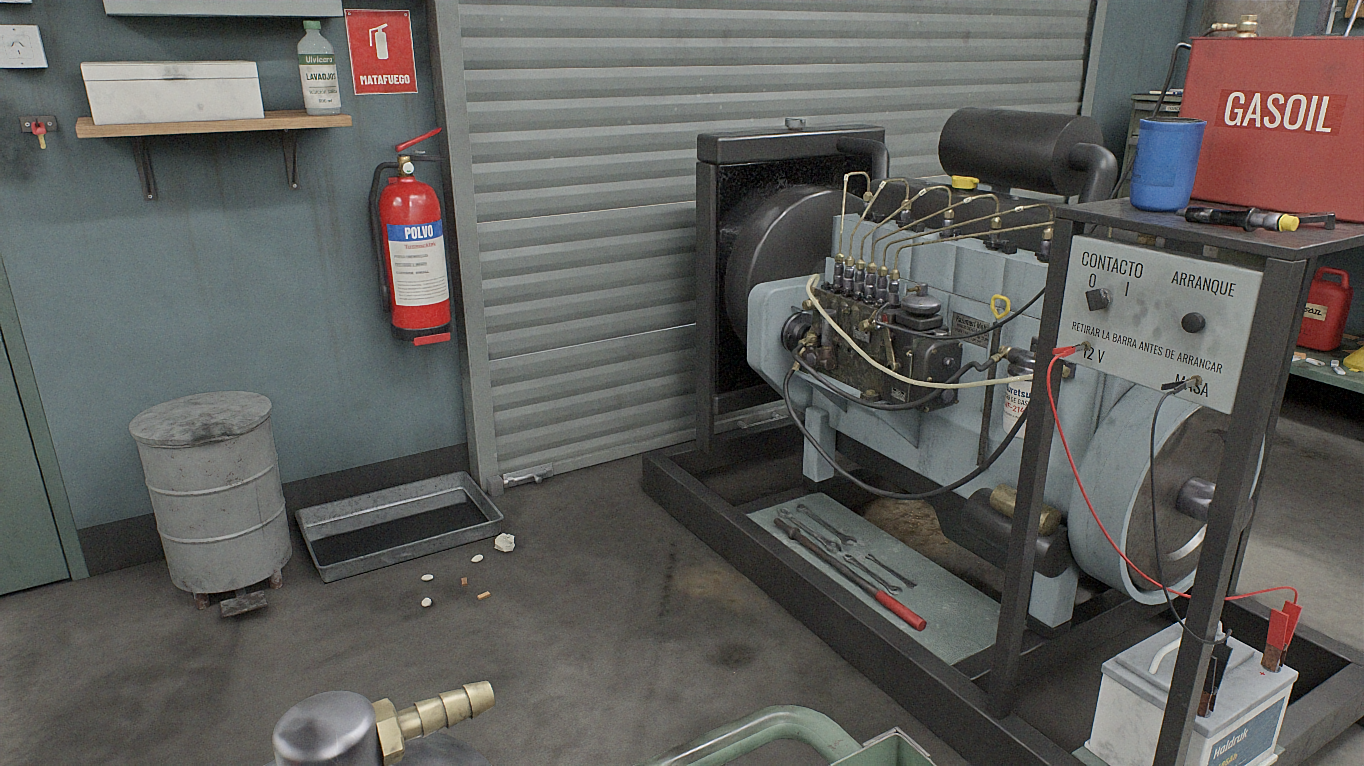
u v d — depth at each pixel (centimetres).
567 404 264.7
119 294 203.1
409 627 198.8
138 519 219.3
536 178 240.8
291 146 212.1
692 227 271.0
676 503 241.9
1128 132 356.5
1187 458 159.9
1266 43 119.2
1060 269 127.6
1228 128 125.3
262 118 186.7
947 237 189.3
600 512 247.3
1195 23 370.7
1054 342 130.7
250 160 208.9
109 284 201.5
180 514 195.2
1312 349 315.9
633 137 252.2
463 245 232.8
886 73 292.7
